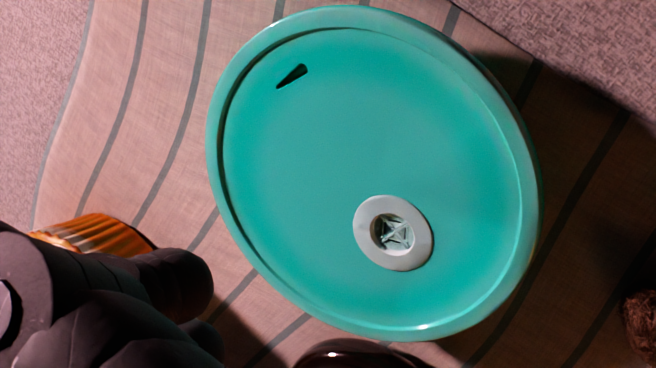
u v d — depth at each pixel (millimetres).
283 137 168
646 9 136
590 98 149
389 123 153
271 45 157
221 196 185
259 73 163
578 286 172
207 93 202
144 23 201
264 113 168
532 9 148
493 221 151
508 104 138
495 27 154
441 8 157
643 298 154
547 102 155
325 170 167
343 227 172
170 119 214
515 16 151
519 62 154
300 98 161
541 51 151
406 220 162
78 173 248
